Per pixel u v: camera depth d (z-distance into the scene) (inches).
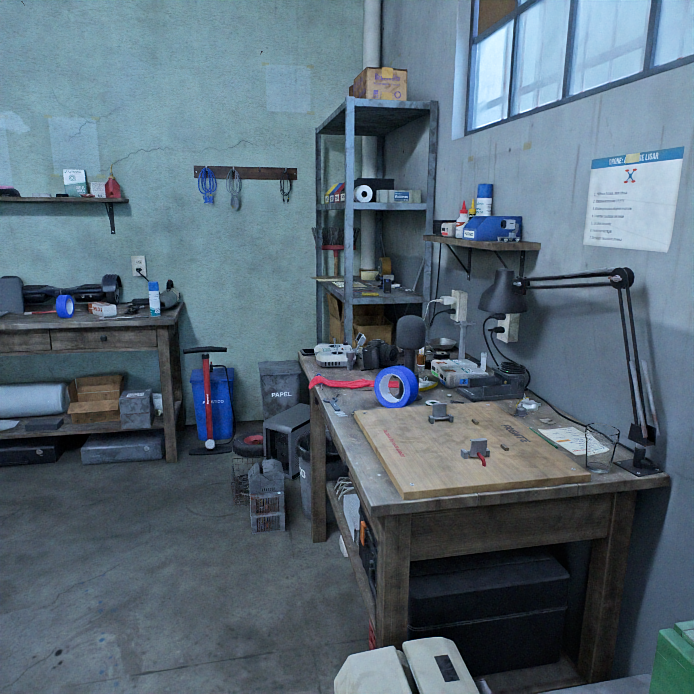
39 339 106.83
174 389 132.04
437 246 96.44
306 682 63.02
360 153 132.04
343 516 79.24
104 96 118.45
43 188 120.15
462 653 50.64
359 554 69.55
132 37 116.97
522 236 67.97
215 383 125.53
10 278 114.40
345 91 128.11
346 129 90.54
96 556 85.68
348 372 74.12
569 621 61.34
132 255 126.99
